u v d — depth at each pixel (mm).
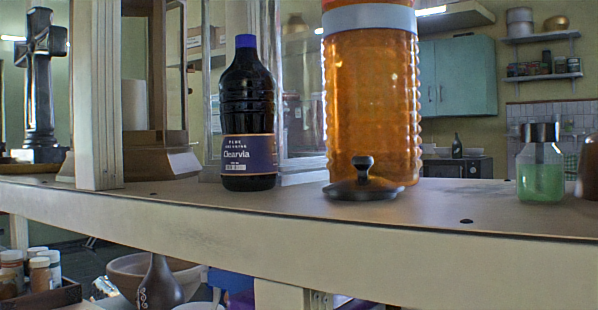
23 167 864
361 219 309
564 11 3279
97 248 5626
